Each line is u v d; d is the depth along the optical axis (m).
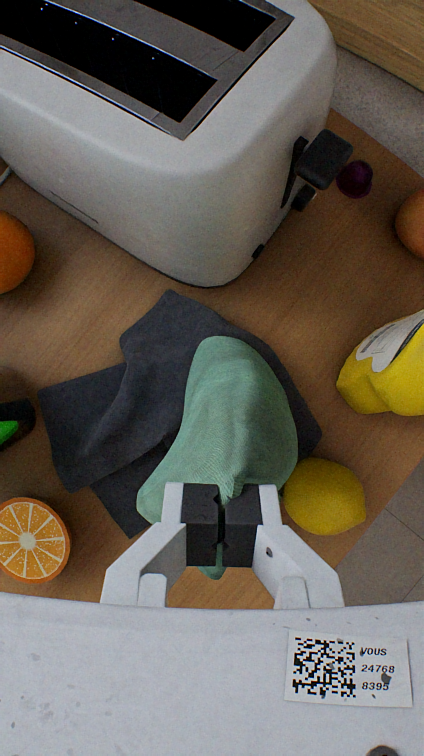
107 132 0.211
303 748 0.061
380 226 0.402
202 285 0.379
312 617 0.083
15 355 0.397
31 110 0.214
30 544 0.355
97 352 0.397
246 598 0.389
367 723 0.064
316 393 0.396
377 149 0.405
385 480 0.393
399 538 1.298
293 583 0.098
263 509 0.120
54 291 0.400
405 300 0.399
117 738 0.061
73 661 0.072
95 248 0.401
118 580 0.097
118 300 0.399
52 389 0.394
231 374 0.240
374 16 0.427
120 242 0.366
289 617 0.083
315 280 0.400
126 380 0.362
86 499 0.392
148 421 0.370
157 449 0.392
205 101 0.211
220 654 0.076
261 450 0.151
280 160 0.241
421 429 0.394
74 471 0.375
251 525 0.116
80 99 0.211
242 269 0.374
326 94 0.236
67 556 0.355
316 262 0.400
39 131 0.228
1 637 0.074
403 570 1.294
